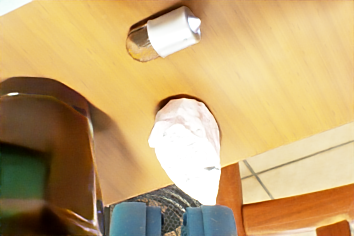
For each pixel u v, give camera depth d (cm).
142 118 32.4
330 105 32.1
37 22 27.7
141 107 31.8
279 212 65.9
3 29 27.9
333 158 159.4
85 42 28.6
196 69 30.0
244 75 30.4
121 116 32.3
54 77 30.1
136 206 14.6
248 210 66.5
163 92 31.1
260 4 27.3
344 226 63.7
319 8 27.5
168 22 26.4
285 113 32.4
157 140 29.6
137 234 13.7
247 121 32.8
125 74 30.2
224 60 29.7
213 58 29.6
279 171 162.7
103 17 27.6
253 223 65.8
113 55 29.2
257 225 65.7
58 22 27.7
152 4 27.2
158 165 35.3
